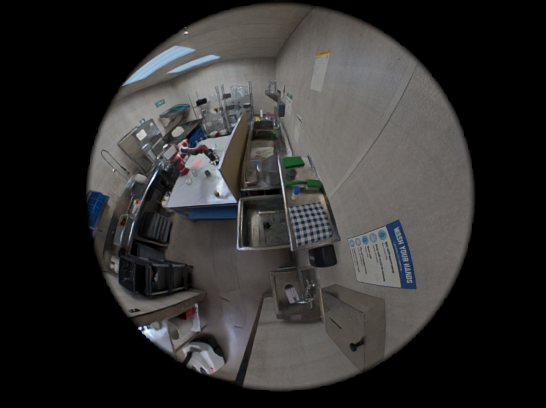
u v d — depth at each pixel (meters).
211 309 1.011
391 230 0.200
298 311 0.624
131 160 0.891
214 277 1.327
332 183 0.515
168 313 0.380
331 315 0.292
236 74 1.770
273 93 1.559
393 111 0.139
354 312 0.181
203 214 1.659
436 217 0.082
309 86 0.532
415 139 0.111
